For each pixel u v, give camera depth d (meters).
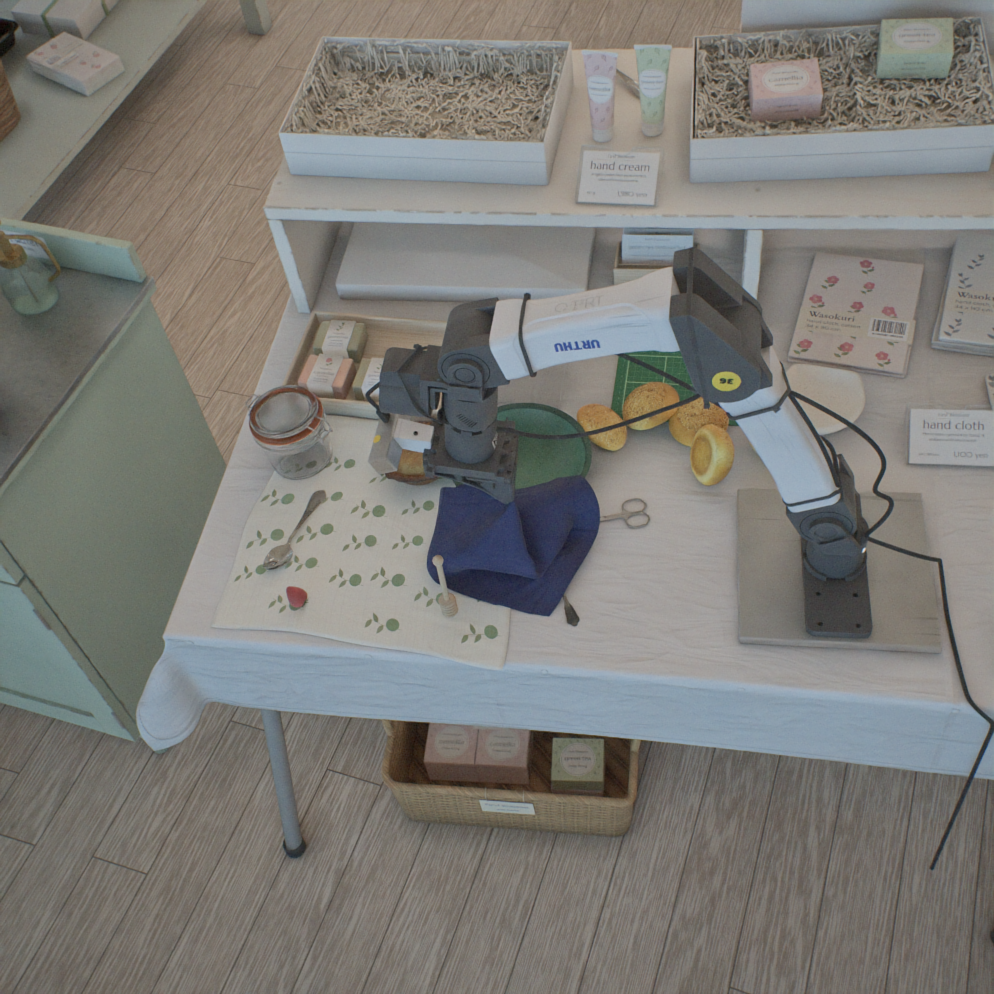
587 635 1.406
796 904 1.907
